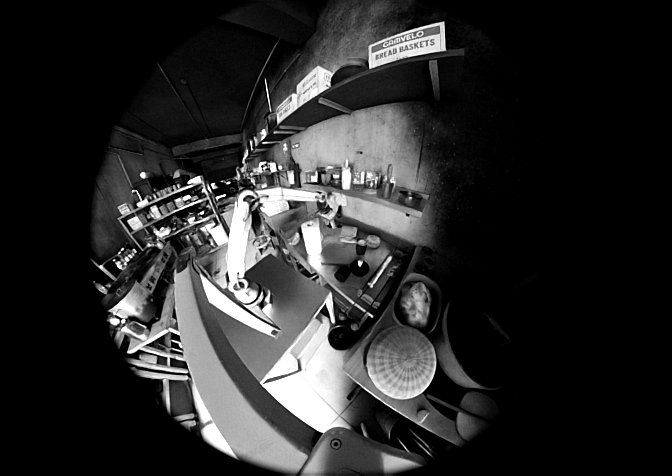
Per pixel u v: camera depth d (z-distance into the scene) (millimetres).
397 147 604
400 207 505
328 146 966
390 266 744
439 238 650
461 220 508
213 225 1766
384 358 179
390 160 678
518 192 220
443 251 654
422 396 130
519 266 267
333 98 469
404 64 169
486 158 291
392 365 161
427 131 440
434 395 117
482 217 408
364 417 306
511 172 220
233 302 172
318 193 530
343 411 358
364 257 831
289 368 640
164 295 385
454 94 219
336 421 288
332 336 899
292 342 351
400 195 511
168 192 896
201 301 66
